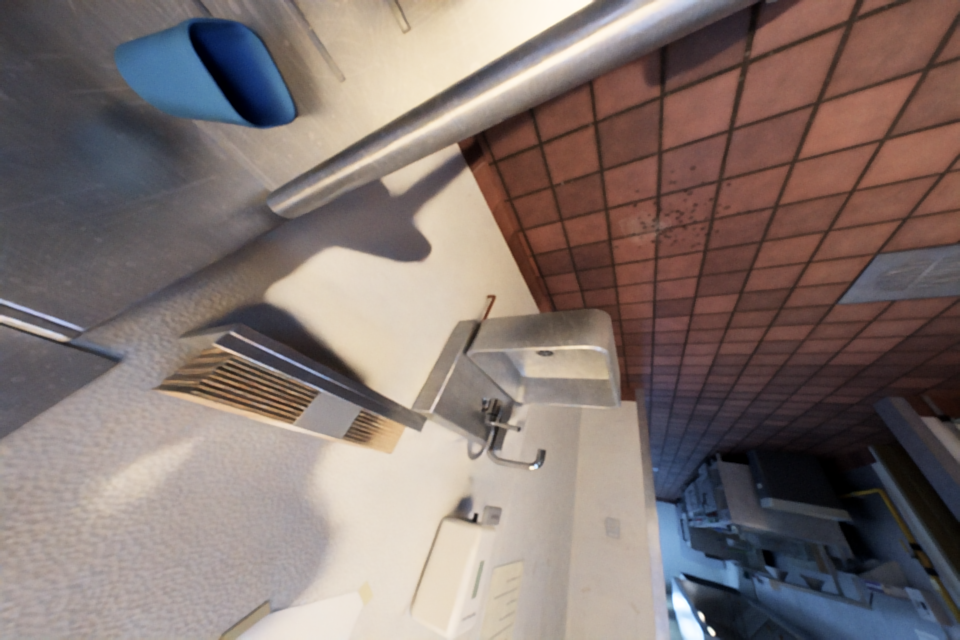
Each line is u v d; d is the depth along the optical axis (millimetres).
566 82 169
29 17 196
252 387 237
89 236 211
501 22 169
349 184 263
